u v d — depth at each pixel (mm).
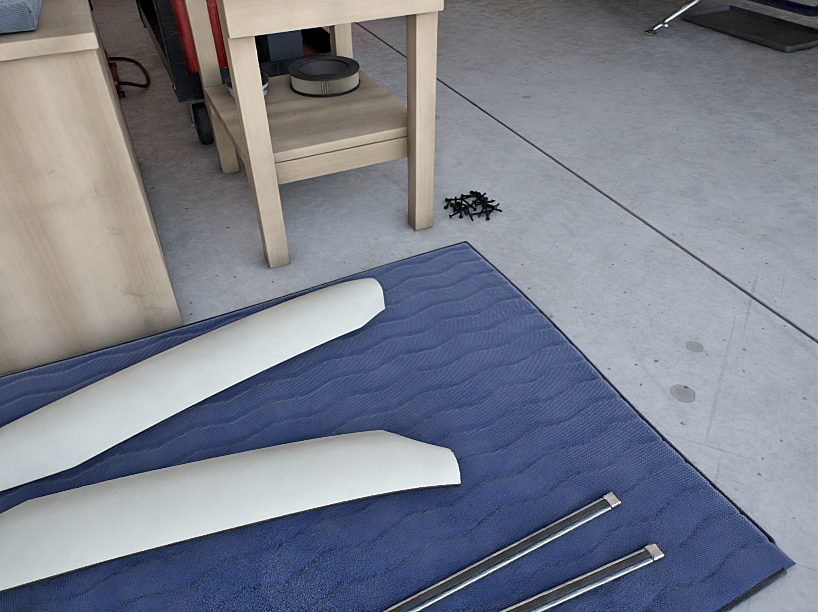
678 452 772
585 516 691
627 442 781
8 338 864
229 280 1071
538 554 665
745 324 970
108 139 768
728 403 844
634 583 639
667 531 685
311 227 1202
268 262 1091
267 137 950
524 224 1204
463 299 1008
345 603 626
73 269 846
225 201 1283
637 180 1339
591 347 932
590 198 1280
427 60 990
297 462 696
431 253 1109
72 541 634
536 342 925
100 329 918
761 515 712
